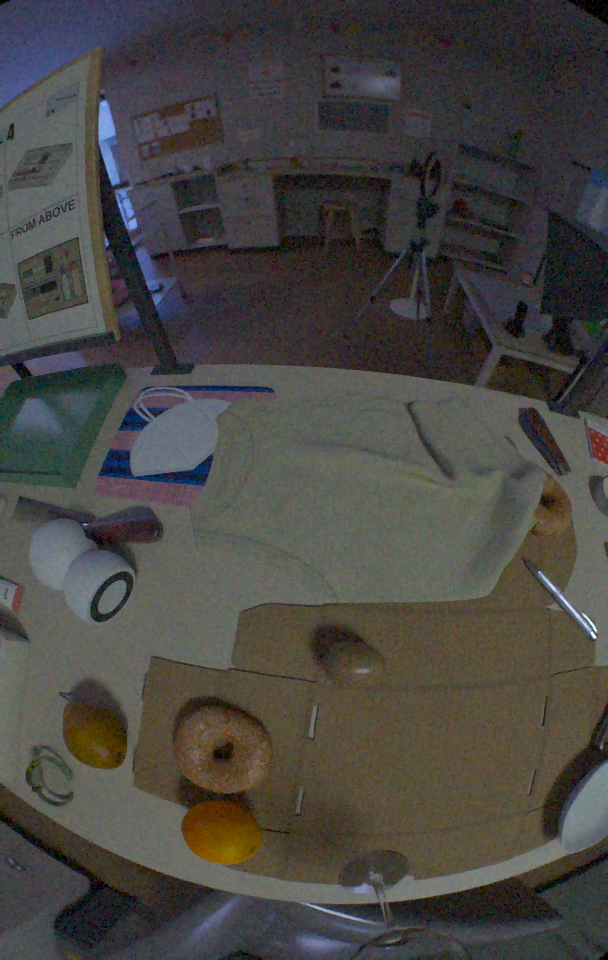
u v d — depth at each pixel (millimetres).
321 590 289
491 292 1287
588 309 622
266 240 2205
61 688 250
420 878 131
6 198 136
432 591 280
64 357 1858
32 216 157
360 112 1289
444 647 256
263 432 378
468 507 316
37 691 245
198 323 1835
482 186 1451
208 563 313
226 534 324
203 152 1738
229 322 1807
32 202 147
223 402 400
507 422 373
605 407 1209
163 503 346
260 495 340
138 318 1963
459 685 237
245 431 380
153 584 305
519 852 119
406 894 121
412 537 306
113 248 259
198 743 209
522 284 1377
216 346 1696
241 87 1128
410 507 321
